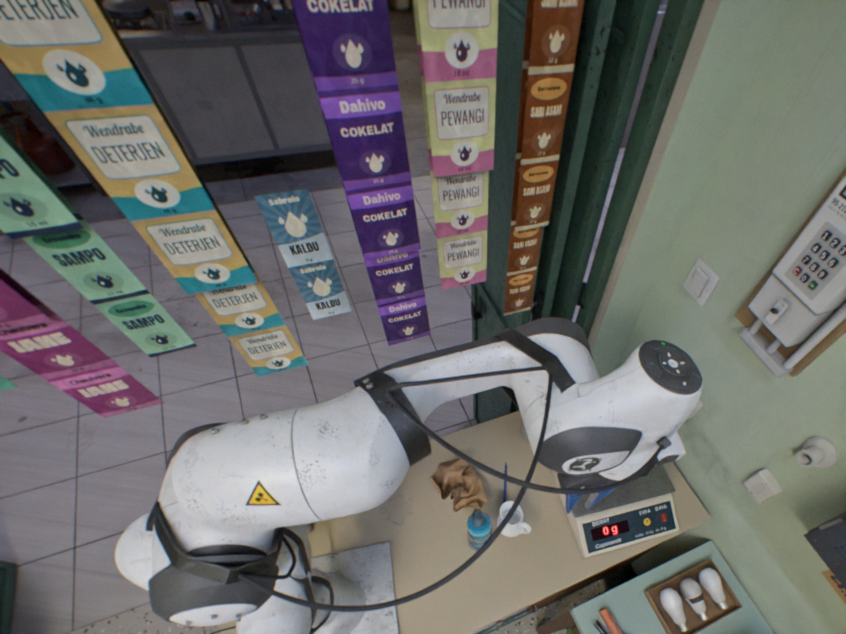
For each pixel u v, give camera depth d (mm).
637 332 1284
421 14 384
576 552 1112
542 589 1057
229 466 310
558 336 409
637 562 1839
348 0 355
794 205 743
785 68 685
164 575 343
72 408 2148
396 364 396
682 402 360
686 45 674
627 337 1326
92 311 2463
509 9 743
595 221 977
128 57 344
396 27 4929
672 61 686
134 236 2802
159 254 458
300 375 2383
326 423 331
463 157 504
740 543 1176
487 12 401
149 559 411
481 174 549
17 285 441
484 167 527
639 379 357
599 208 949
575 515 1049
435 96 443
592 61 687
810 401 840
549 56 454
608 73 782
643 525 1100
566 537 1130
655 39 3335
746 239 849
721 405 1066
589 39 669
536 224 635
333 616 847
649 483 1113
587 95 730
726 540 1228
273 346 639
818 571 963
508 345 418
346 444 327
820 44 632
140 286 491
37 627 1669
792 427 898
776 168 750
